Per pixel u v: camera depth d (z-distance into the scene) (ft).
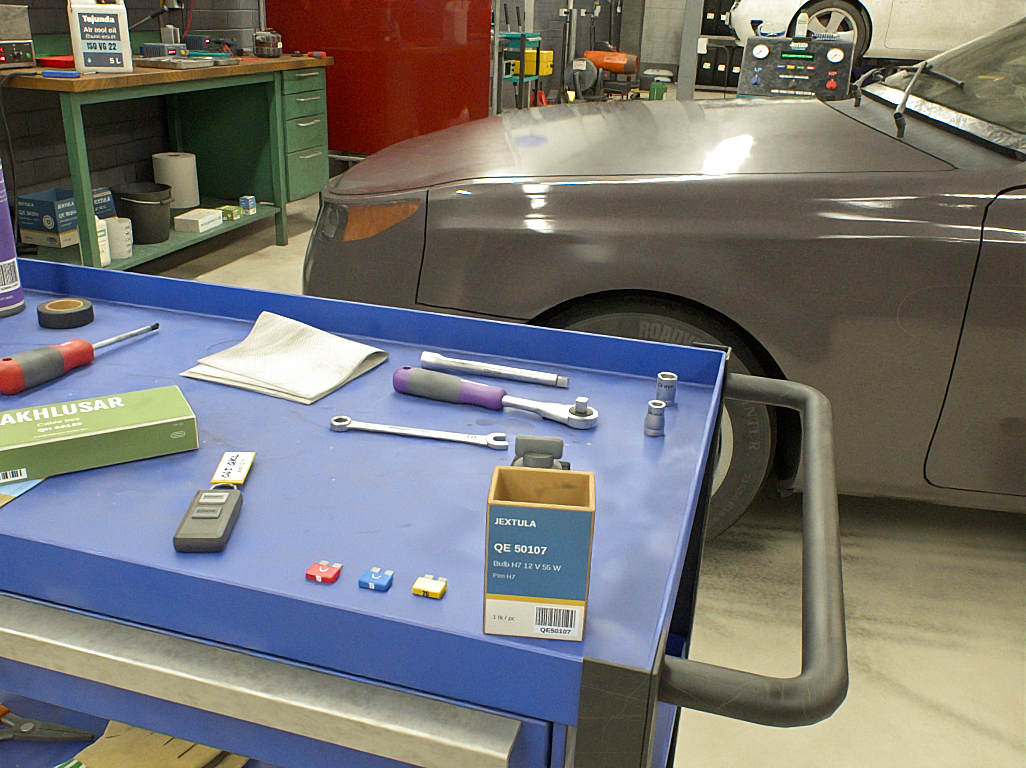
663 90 40.453
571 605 1.757
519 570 1.736
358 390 2.884
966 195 5.758
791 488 6.716
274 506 2.215
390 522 2.169
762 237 5.964
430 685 1.658
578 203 6.141
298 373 2.928
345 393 2.858
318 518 2.172
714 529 6.855
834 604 1.791
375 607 1.865
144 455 2.392
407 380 2.828
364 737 1.636
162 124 15.468
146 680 1.745
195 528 2.025
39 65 11.922
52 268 3.609
